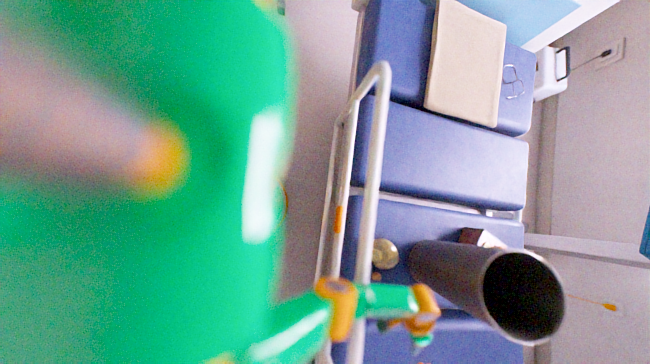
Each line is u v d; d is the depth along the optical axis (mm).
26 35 60
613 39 1711
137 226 104
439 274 572
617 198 1548
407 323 440
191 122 117
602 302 1542
